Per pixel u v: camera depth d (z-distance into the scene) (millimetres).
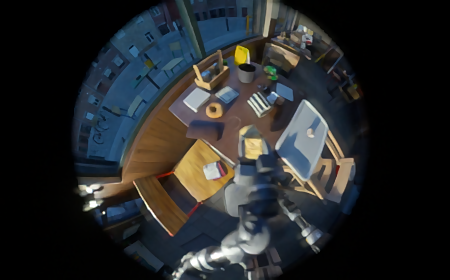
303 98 371
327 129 278
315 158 277
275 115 372
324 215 507
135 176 524
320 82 1154
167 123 597
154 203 306
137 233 744
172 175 1126
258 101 317
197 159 658
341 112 873
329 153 819
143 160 552
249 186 145
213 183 600
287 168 468
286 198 401
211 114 392
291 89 392
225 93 434
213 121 406
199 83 443
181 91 519
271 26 468
